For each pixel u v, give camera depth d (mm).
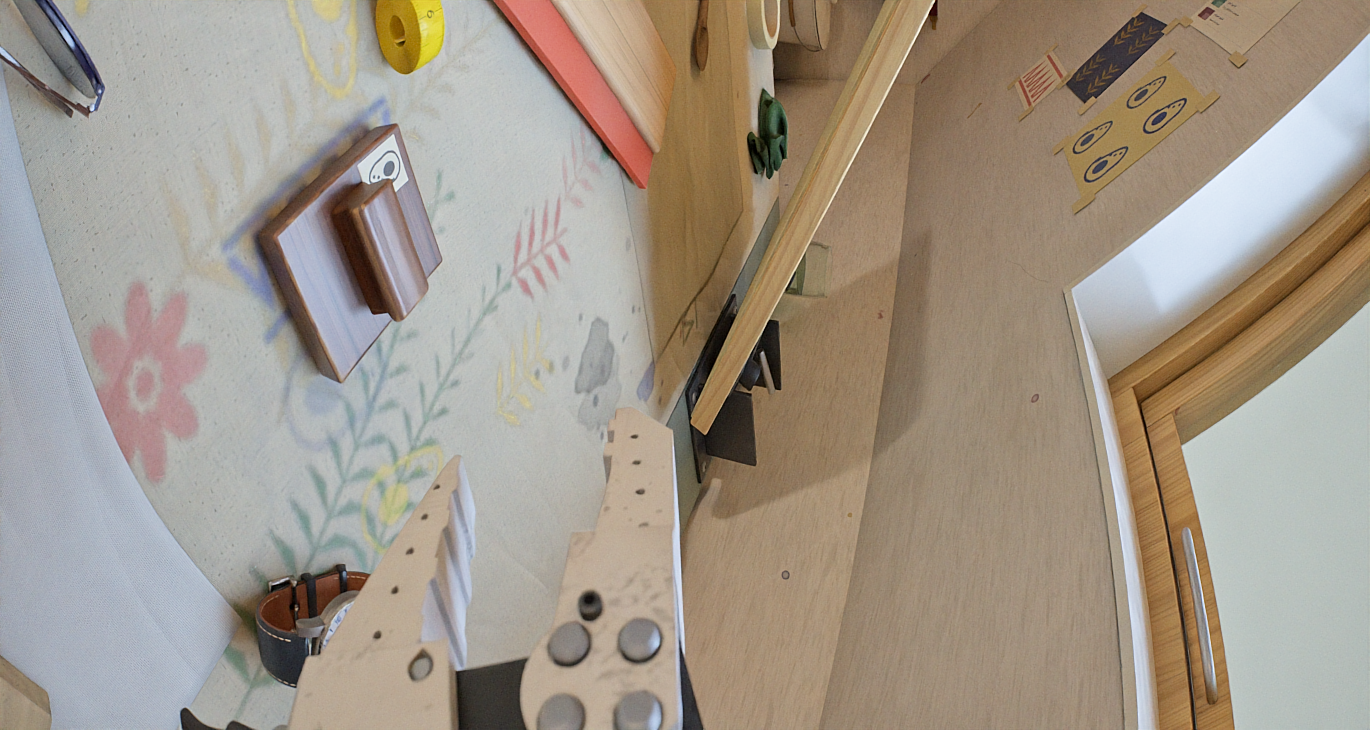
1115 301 570
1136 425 536
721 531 729
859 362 917
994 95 1200
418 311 288
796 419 850
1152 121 601
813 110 1827
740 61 733
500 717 68
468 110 305
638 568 80
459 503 120
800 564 674
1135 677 284
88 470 117
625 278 504
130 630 130
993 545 491
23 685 70
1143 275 537
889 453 742
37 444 94
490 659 364
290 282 192
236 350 185
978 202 958
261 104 183
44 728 73
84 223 112
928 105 1622
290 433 215
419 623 84
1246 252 447
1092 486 422
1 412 78
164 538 150
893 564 599
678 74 561
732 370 511
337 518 242
